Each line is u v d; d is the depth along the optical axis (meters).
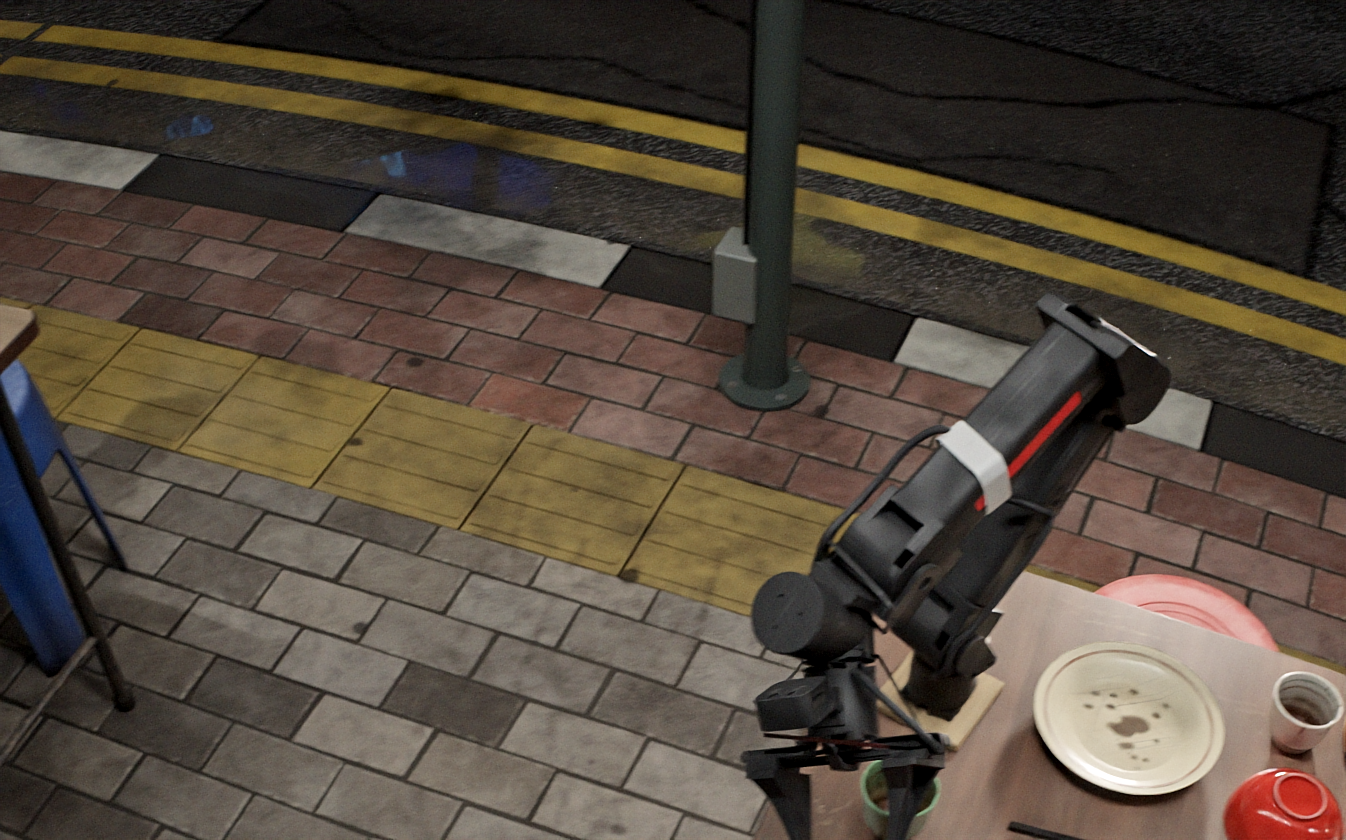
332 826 2.243
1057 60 3.575
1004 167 3.265
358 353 2.856
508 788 2.287
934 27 3.651
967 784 1.373
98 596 2.498
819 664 1.207
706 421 2.751
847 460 2.699
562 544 2.568
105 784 2.279
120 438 2.723
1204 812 1.361
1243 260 3.103
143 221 3.135
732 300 2.630
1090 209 3.181
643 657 2.431
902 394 2.808
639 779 2.301
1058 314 1.149
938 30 3.642
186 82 3.486
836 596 1.147
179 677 2.398
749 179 2.461
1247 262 3.099
